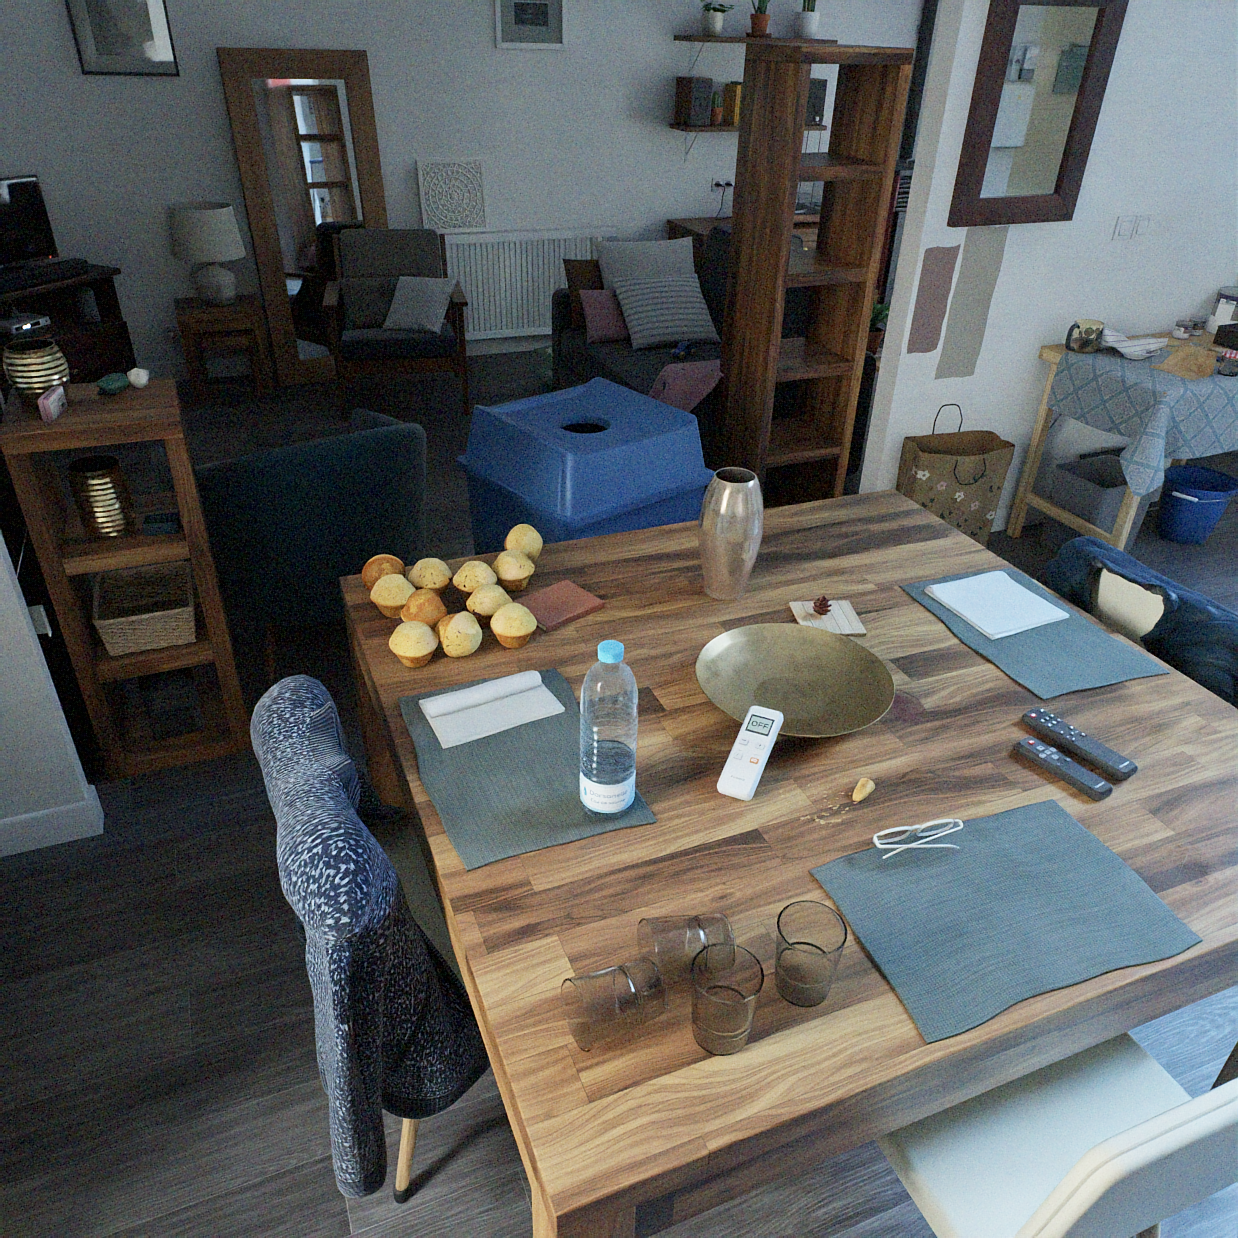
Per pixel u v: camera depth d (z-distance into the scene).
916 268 3.242
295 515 2.672
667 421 2.595
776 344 3.331
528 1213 1.674
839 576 2.047
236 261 5.146
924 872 1.332
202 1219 1.654
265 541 2.705
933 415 3.587
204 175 4.904
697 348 4.527
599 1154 0.992
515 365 5.726
